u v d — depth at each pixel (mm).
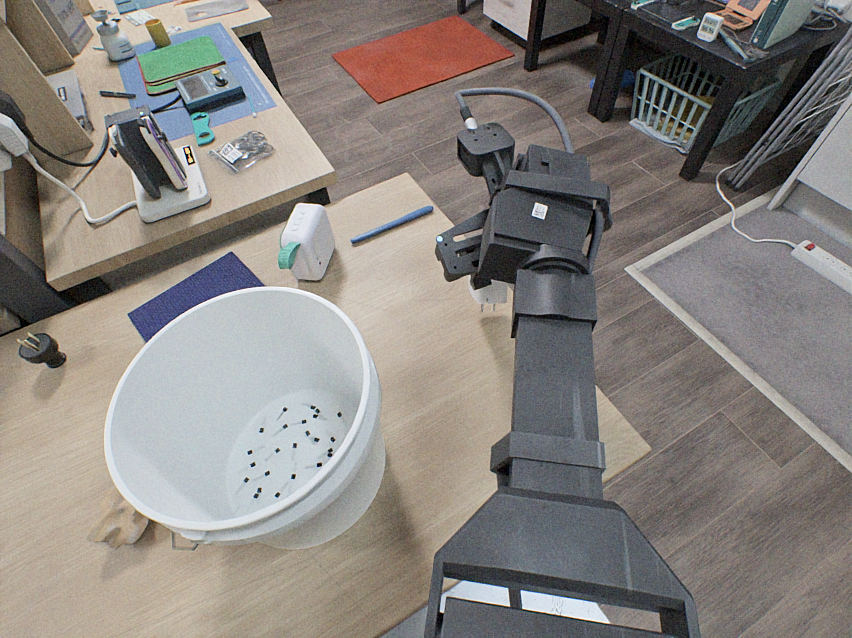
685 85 2199
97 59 1012
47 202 735
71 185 757
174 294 656
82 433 545
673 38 1620
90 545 473
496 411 534
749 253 1602
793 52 1534
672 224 1701
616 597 175
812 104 1436
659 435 1251
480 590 511
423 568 445
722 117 1605
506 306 619
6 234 630
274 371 511
